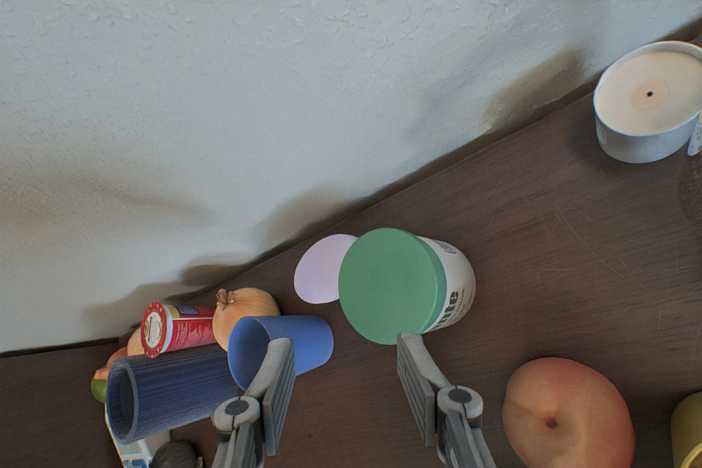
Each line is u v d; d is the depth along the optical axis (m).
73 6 0.146
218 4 0.160
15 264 0.356
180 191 0.303
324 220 0.455
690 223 0.235
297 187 0.350
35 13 0.145
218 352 0.521
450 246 0.325
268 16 0.172
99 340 0.842
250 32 0.178
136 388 0.414
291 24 0.179
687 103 0.208
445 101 0.275
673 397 0.241
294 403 0.448
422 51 0.219
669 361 0.244
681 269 0.244
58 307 0.523
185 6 0.158
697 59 0.206
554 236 0.292
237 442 0.119
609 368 0.263
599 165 0.277
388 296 0.267
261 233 0.444
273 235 0.461
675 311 0.244
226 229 0.404
